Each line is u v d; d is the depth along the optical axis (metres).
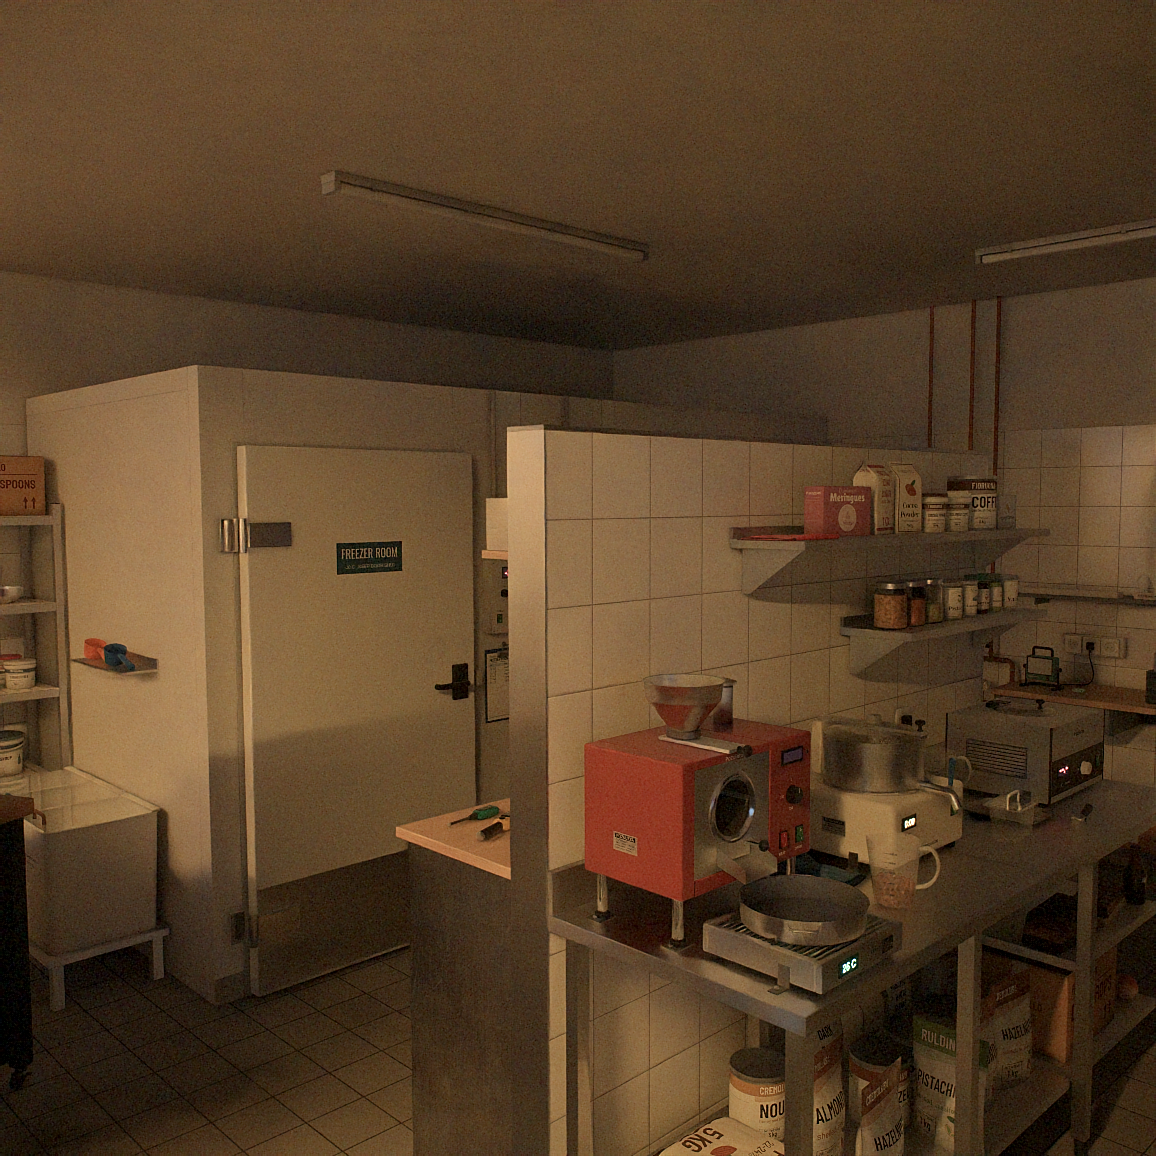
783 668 3.097
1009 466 5.795
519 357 7.209
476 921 2.795
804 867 2.737
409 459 4.371
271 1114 3.285
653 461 2.670
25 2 2.312
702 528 2.814
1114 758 5.489
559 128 3.109
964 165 3.467
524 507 2.469
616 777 2.379
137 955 4.434
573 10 2.358
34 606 4.738
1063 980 3.136
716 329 6.828
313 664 4.112
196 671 3.952
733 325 6.671
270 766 4.008
